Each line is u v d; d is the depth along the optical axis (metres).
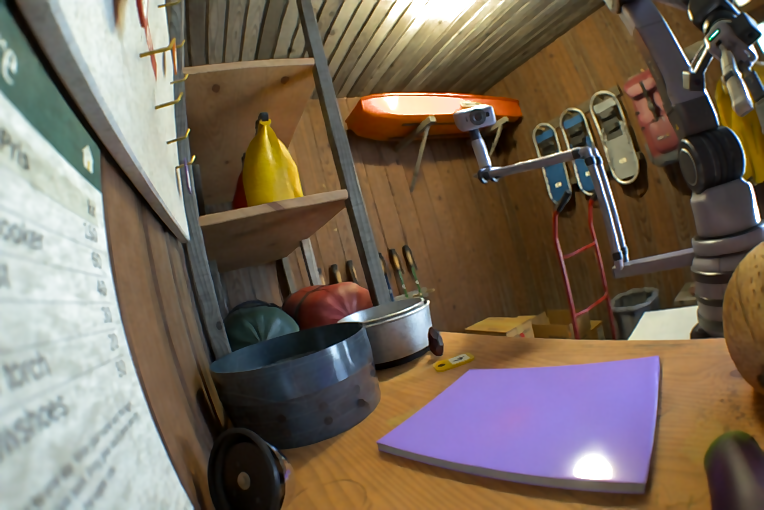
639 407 0.188
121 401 0.121
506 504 0.163
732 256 0.338
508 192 2.747
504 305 2.506
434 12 1.514
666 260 0.489
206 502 0.197
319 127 2.103
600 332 2.042
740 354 0.129
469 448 0.228
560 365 0.339
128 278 0.213
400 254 2.186
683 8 0.280
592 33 1.716
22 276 0.069
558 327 1.782
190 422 0.278
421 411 0.321
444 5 1.462
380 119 1.884
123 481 0.088
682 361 0.227
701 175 0.372
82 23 0.099
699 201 0.390
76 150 0.127
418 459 0.244
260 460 0.201
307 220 0.918
